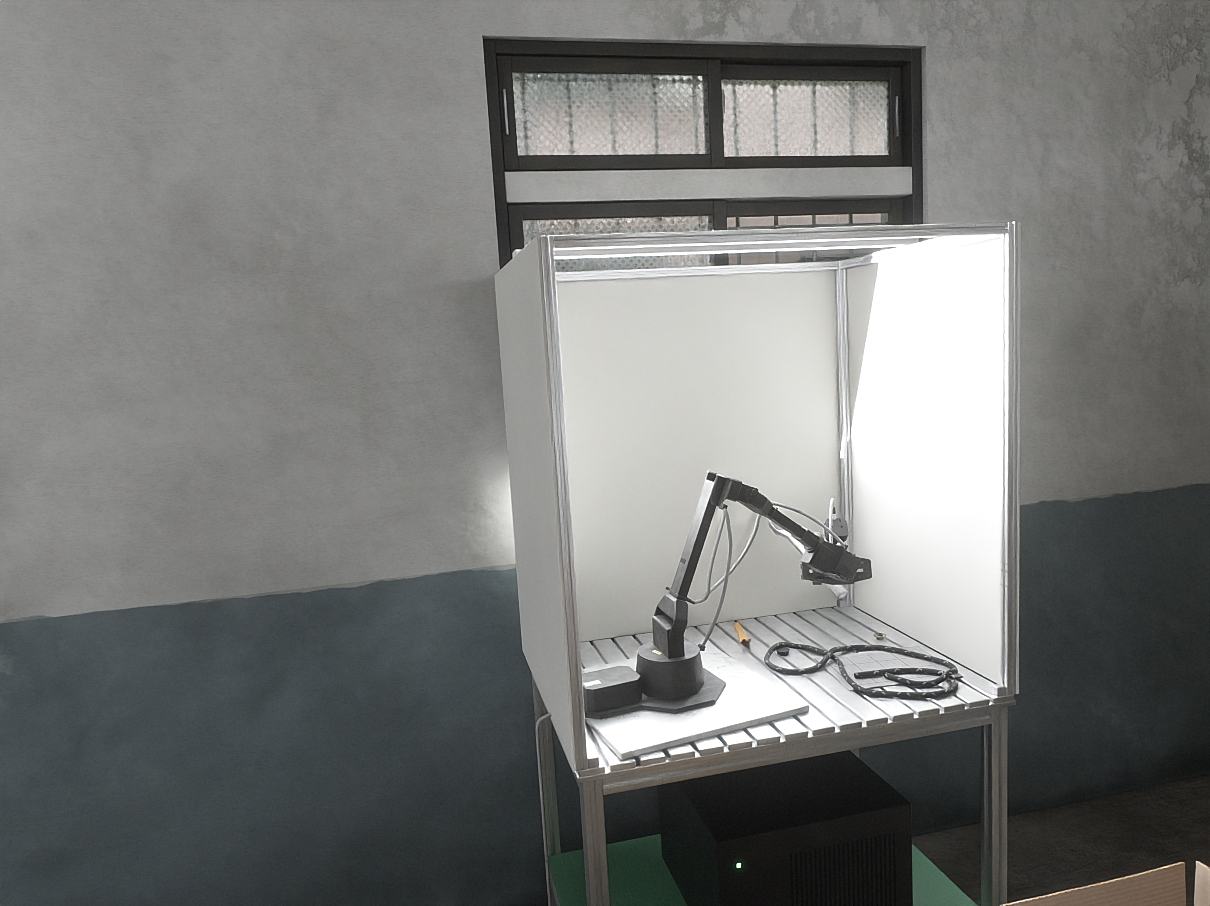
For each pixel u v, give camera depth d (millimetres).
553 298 1283
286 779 1935
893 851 1635
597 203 1982
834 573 1697
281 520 1869
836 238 1380
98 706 1825
